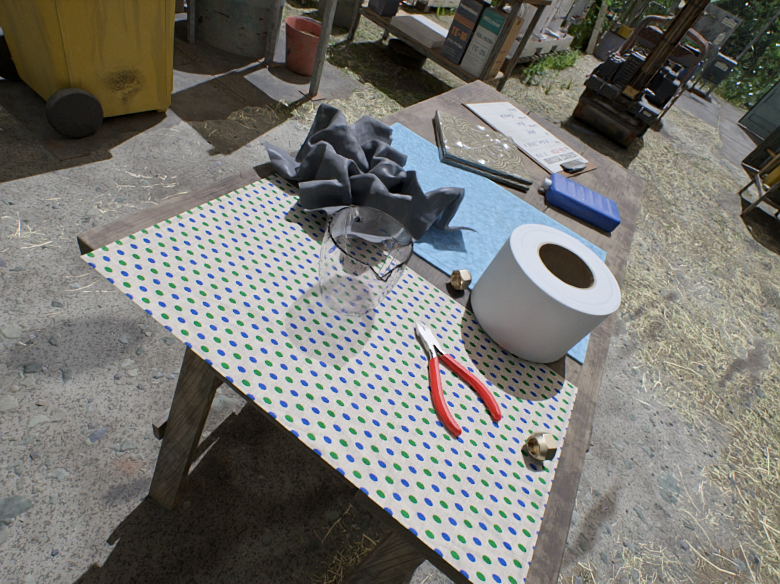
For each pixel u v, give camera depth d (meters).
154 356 1.200
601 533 1.321
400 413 0.422
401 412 0.423
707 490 1.593
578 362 0.568
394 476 0.377
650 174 3.955
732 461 1.747
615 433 1.623
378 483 0.368
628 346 2.027
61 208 1.421
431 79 3.577
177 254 0.456
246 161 1.945
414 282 0.559
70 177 1.523
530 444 0.443
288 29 2.558
